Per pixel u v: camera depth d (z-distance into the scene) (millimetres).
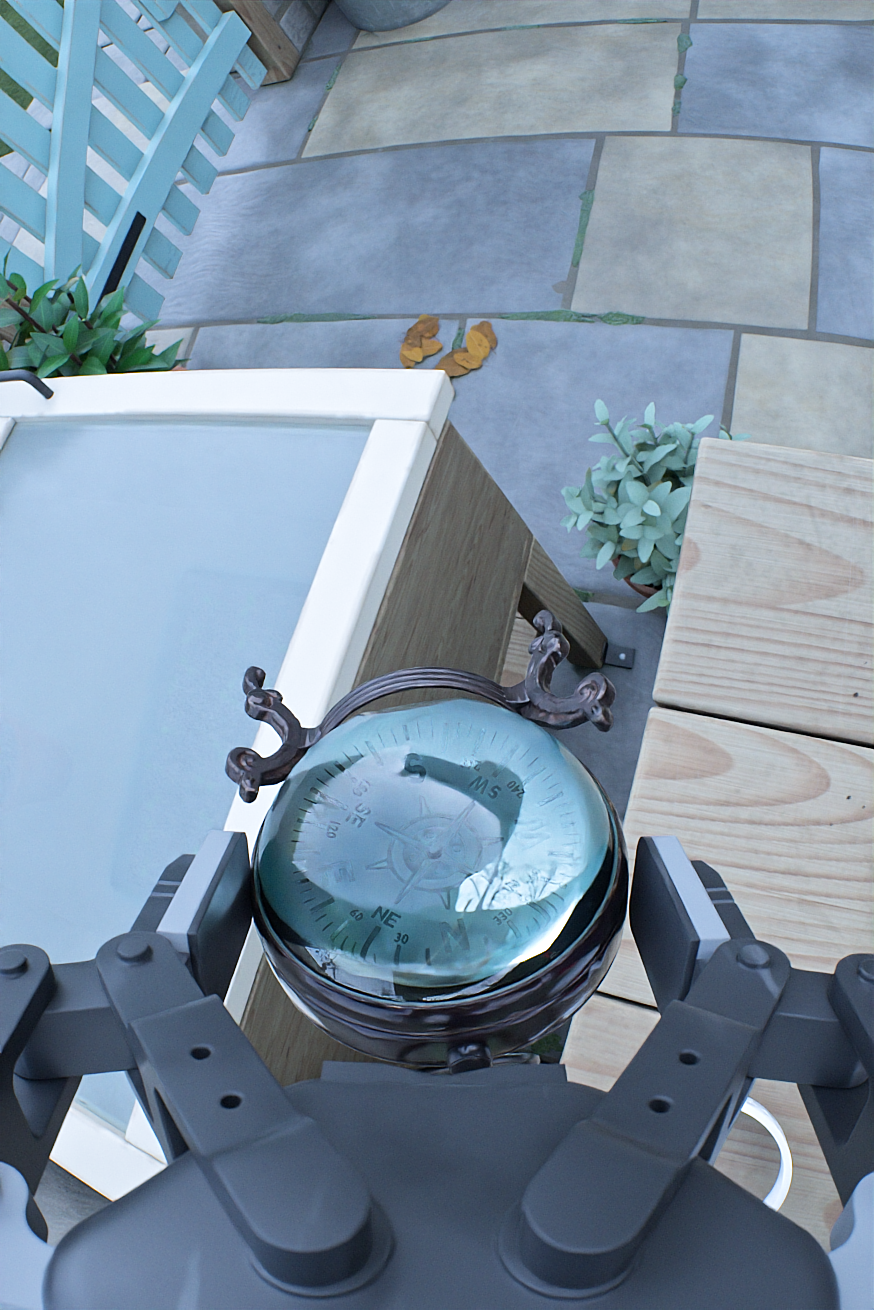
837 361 1148
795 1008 106
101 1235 66
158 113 1471
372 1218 71
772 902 307
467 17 1595
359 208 1576
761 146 1255
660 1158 70
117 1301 58
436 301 1454
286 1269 61
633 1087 82
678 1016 93
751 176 1253
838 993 103
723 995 103
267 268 1640
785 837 310
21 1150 90
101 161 2017
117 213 1453
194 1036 90
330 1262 61
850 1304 60
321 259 1584
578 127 1412
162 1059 86
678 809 329
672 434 970
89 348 1068
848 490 323
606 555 921
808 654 319
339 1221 63
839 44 1220
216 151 1683
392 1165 79
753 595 332
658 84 1361
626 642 1209
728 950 113
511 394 1357
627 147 1361
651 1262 64
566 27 1478
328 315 1545
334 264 1568
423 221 1504
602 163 1375
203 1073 84
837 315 1158
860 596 314
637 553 913
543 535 1290
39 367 1052
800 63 1248
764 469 339
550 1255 61
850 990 101
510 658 1042
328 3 1802
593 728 1204
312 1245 60
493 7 1572
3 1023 95
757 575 333
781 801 313
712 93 1312
